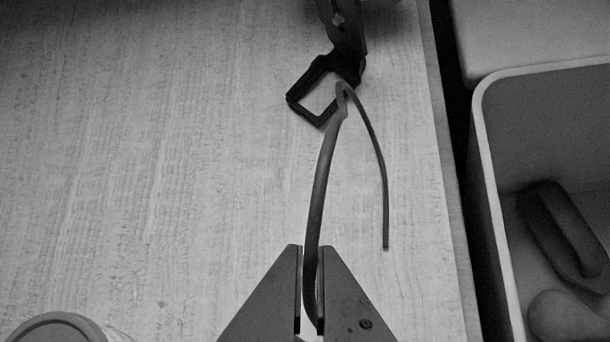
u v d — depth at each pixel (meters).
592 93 0.476
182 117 0.473
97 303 0.425
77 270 0.440
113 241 0.443
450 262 0.378
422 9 0.464
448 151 0.412
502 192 0.711
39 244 0.457
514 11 0.466
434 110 0.427
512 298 0.382
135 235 0.440
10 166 0.495
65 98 0.510
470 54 0.460
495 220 0.404
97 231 0.449
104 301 0.425
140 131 0.477
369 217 0.403
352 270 0.391
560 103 0.491
